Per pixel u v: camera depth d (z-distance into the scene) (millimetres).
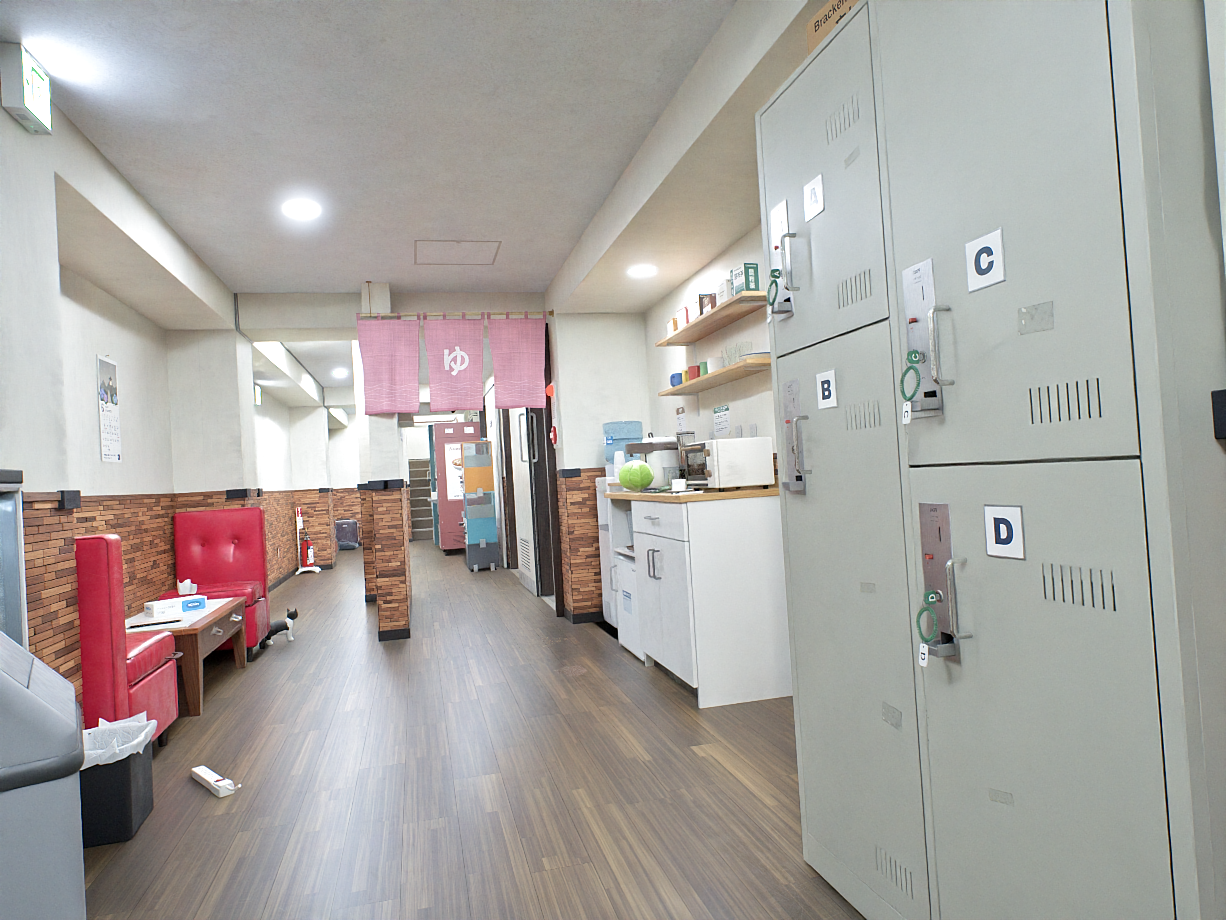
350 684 3835
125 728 2422
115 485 3912
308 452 9597
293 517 9441
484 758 2691
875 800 1544
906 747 1434
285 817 2302
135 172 3075
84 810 2176
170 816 2361
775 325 1850
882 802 1521
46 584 2253
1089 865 1046
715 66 2358
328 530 9614
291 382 7497
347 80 2484
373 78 2481
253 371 6699
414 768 2637
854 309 1520
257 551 4808
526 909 1729
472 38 2292
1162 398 912
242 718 3361
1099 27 961
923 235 1307
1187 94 937
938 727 1340
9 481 1954
